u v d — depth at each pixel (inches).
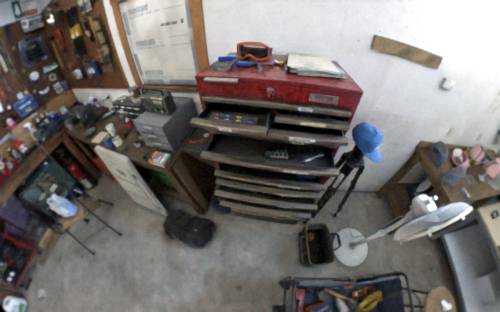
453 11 18.08
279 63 25.98
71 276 21.41
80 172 49.53
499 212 19.52
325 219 57.09
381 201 61.28
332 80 21.78
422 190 49.93
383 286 26.07
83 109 40.41
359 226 53.12
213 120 21.34
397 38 26.77
